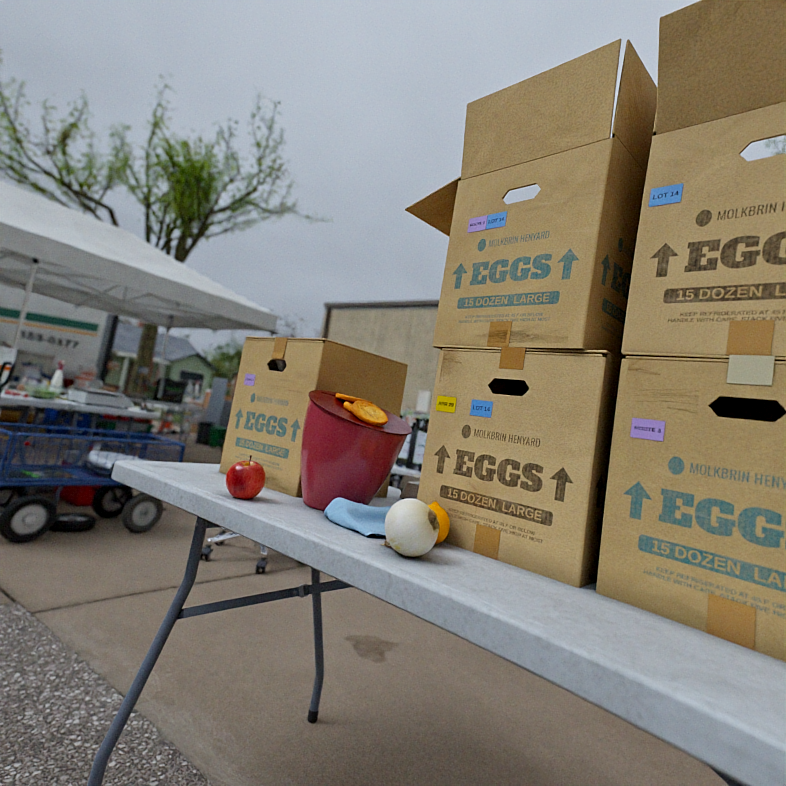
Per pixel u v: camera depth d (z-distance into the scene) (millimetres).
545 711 2016
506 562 909
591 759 1779
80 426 8394
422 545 809
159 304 9402
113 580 2603
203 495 1080
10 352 4254
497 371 984
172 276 6916
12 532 2947
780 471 710
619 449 834
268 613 2463
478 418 991
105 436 4046
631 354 849
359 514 1009
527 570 884
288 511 1041
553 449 891
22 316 5483
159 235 22823
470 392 1012
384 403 1432
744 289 774
